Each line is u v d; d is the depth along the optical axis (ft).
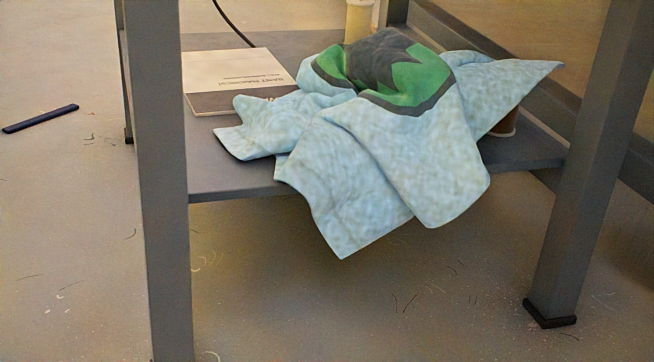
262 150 2.263
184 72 2.924
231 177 2.190
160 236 1.978
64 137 3.863
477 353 2.556
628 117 2.280
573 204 2.449
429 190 2.198
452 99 2.265
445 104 2.275
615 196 3.669
